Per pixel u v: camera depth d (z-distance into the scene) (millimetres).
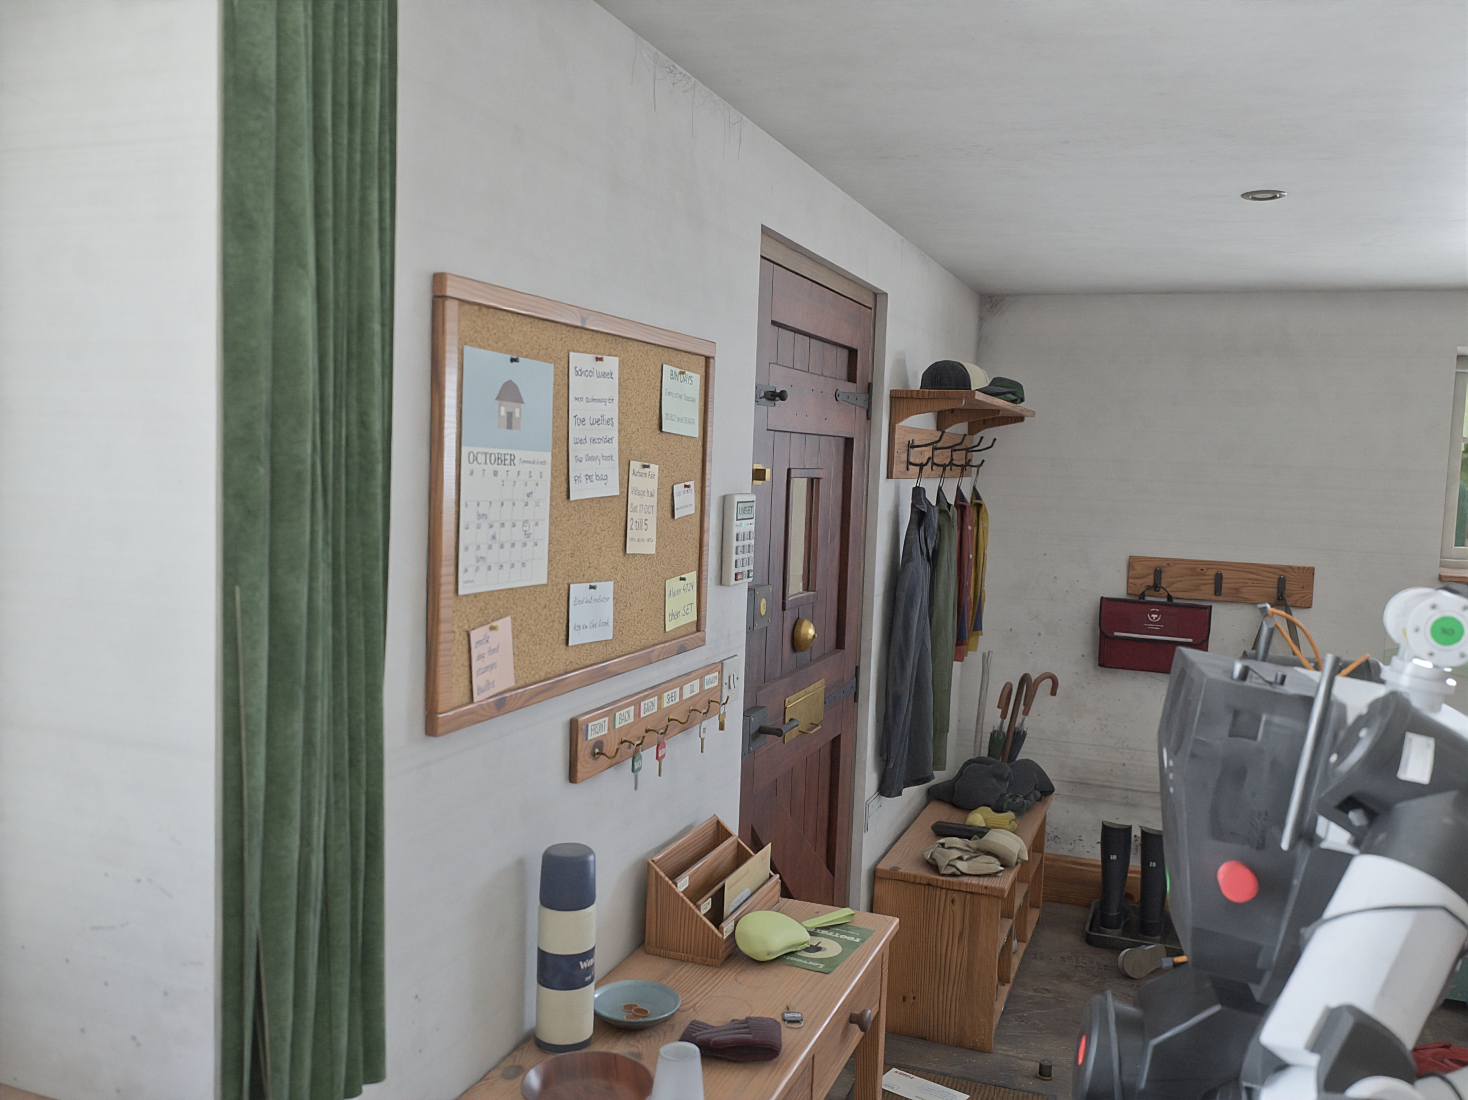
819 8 1683
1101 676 4447
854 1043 1996
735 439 2293
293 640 1075
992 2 1637
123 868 1168
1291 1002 927
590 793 1828
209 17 1070
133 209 1114
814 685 2961
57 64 1136
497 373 1496
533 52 1550
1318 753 1131
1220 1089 1213
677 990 1853
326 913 1148
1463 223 2935
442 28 1370
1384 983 901
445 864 1481
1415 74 1866
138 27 1099
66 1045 1210
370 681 1174
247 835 1045
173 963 1153
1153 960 3958
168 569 1125
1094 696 4460
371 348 1146
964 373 3408
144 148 1105
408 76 1319
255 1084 1121
